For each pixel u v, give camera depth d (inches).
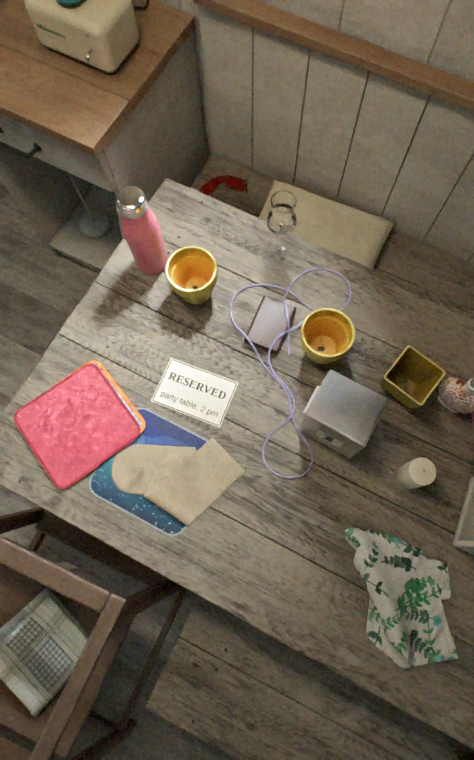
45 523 54.04
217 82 50.77
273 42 43.77
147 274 42.90
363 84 43.26
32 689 40.71
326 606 34.98
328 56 42.49
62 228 73.73
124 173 48.29
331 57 42.44
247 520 36.71
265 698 43.23
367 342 41.29
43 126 42.31
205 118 59.16
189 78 51.44
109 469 37.63
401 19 39.05
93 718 52.45
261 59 45.89
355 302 42.41
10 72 44.05
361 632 34.50
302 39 41.35
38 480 37.32
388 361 40.79
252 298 42.36
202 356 40.66
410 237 57.61
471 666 33.97
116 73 44.22
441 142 44.69
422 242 57.79
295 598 35.10
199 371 40.15
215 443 38.30
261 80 47.97
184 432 38.62
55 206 70.64
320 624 34.61
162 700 43.04
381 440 38.75
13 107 42.84
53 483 37.27
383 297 42.60
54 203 70.15
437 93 39.99
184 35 46.54
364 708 43.14
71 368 40.14
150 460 37.81
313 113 48.52
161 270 42.62
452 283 56.03
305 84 46.13
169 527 36.40
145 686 58.92
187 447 38.18
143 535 36.24
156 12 46.63
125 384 39.80
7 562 36.59
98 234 72.94
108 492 37.10
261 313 41.03
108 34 40.66
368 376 40.36
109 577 62.57
